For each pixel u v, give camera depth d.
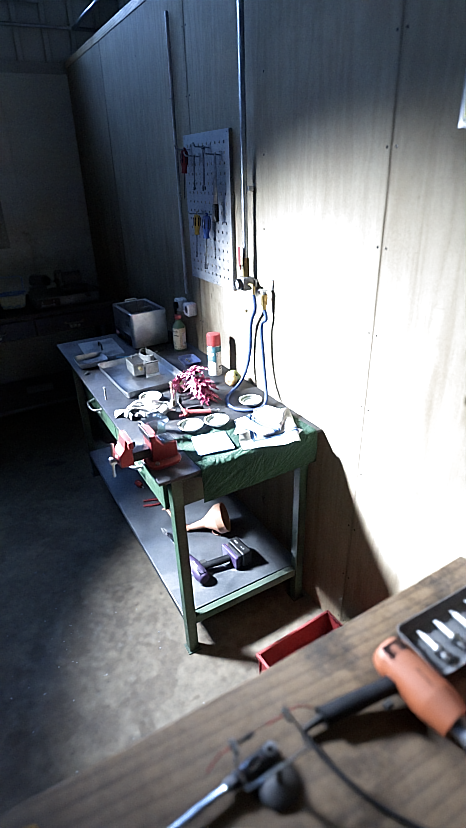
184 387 2.077
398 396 1.392
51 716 1.723
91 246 4.015
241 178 1.727
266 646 1.966
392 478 1.504
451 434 1.258
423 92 1.071
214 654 1.939
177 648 1.968
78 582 2.303
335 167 1.373
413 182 1.159
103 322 3.653
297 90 1.423
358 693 0.834
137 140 2.597
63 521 2.713
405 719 0.828
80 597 2.220
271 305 1.857
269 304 1.867
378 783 0.740
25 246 3.762
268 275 1.821
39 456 3.346
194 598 1.965
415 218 1.182
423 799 0.717
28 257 3.805
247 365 2.082
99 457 2.959
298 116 1.450
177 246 2.490
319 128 1.387
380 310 1.367
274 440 1.690
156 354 2.430
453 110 1.021
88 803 0.726
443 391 1.245
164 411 1.846
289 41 1.396
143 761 0.780
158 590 2.248
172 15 1.937
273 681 0.901
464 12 0.942
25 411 3.989
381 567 1.668
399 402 1.394
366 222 1.326
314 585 2.130
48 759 1.590
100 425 3.455
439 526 1.378
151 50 2.181
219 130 1.825
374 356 1.436
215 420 1.832
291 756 0.781
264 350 1.990
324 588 2.058
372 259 1.343
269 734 0.814
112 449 1.489
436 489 1.353
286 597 2.190
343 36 1.221
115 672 1.877
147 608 2.156
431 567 1.449
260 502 2.403
